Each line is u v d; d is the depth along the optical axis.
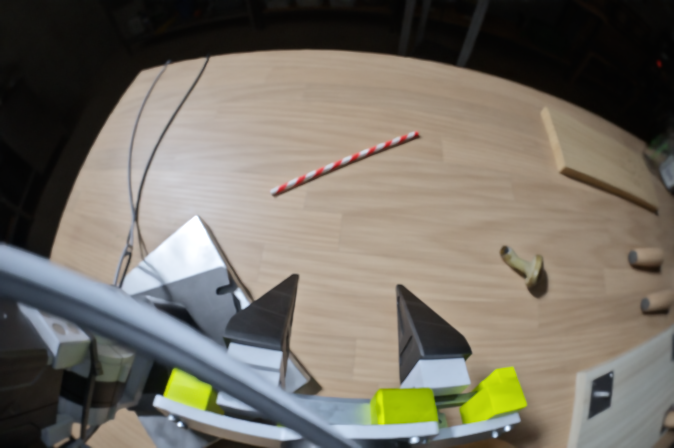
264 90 0.364
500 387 0.094
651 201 0.298
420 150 0.325
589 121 0.385
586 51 1.464
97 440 0.153
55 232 1.124
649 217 0.305
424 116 0.348
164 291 0.224
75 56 1.462
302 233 0.280
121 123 0.349
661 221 0.304
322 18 1.957
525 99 0.384
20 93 0.704
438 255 0.274
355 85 0.369
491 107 0.366
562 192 0.311
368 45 1.771
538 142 0.345
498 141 0.338
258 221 0.283
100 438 0.156
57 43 1.102
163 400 0.073
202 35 1.922
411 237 0.281
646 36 1.008
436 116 0.349
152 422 0.174
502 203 0.300
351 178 0.306
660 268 0.264
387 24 1.932
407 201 0.297
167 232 0.275
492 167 0.320
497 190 0.307
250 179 0.303
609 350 0.221
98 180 0.303
